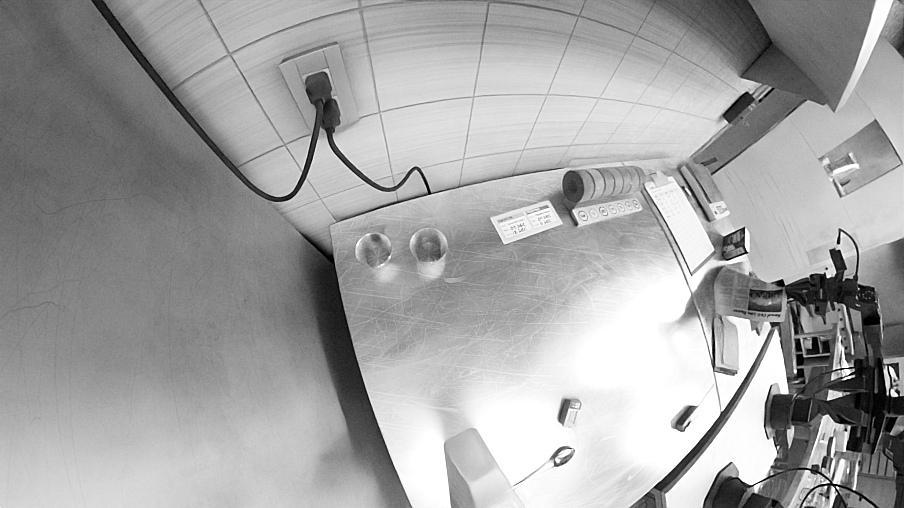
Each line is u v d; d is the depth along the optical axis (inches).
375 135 13.04
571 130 16.95
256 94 7.44
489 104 12.97
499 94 12.28
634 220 17.31
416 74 9.80
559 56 9.73
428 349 14.03
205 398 4.54
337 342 17.86
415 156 16.05
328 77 7.69
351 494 9.44
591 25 7.51
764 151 21.64
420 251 15.77
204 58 4.66
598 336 14.23
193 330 4.99
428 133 14.26
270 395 7.69
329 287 20.23
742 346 13.27
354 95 9.89
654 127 17.73
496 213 16.90
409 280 15.29
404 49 8.25
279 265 12.16
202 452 3.55
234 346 6.71
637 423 12.06
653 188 18.66
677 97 13.01
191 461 3.09
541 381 13.40
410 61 8.97
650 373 13.21
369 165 15.38
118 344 2.43
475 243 16.13
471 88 11.48
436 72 9.96
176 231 4.98
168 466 2.43
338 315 20.34
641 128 17.74
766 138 19.85
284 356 9.91
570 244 16.30
